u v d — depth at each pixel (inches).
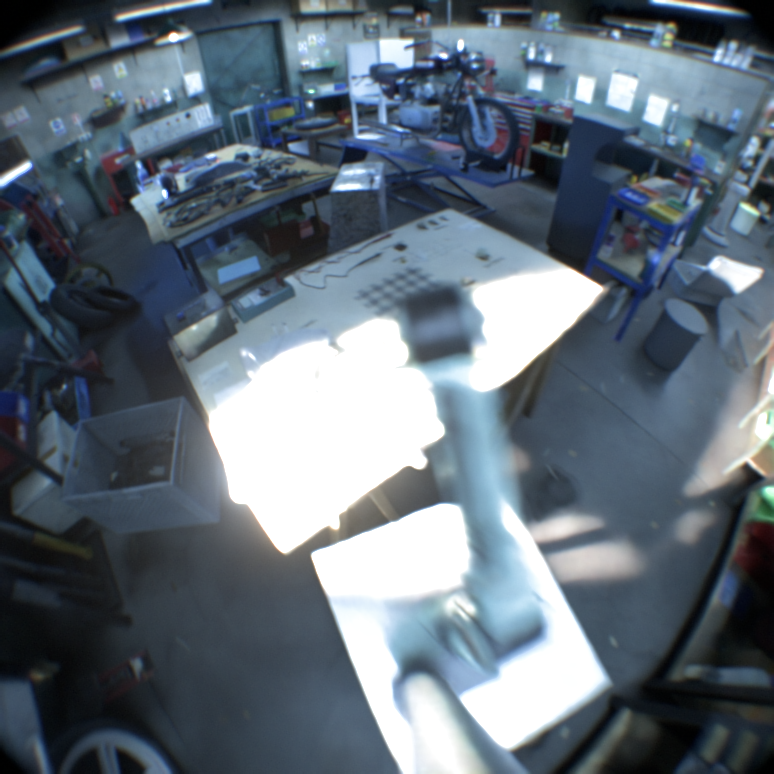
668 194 63.32
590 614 44.84
